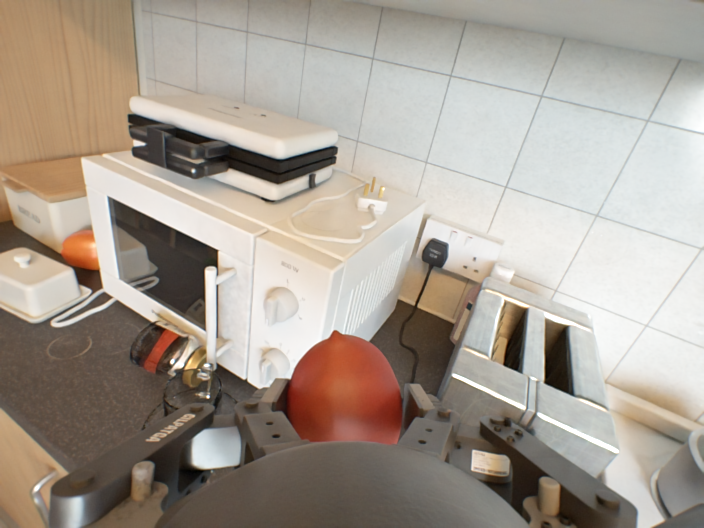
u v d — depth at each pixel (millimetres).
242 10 765
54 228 710
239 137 472
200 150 441
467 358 419
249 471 53
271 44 763
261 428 107
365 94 710
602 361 684
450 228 693
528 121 600
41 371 506
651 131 532
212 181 542
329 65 722
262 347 494
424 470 52
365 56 684
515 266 696
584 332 513
